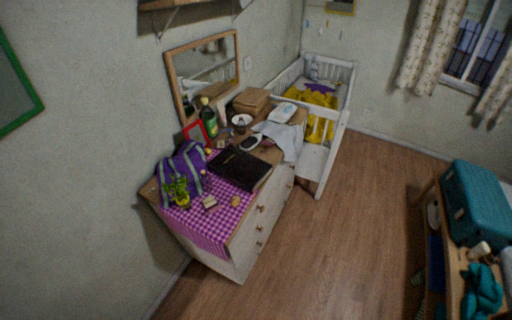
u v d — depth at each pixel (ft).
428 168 6.309
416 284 3.493
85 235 1.778
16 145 1.008
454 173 3.429
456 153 6.157
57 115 1.275
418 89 5.161
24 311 1.098
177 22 2.103
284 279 3.973
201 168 2.571
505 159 5.021
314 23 6.085
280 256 4.377
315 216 5.149
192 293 3.707
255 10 3.520
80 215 1.690
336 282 3.846
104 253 2.067
